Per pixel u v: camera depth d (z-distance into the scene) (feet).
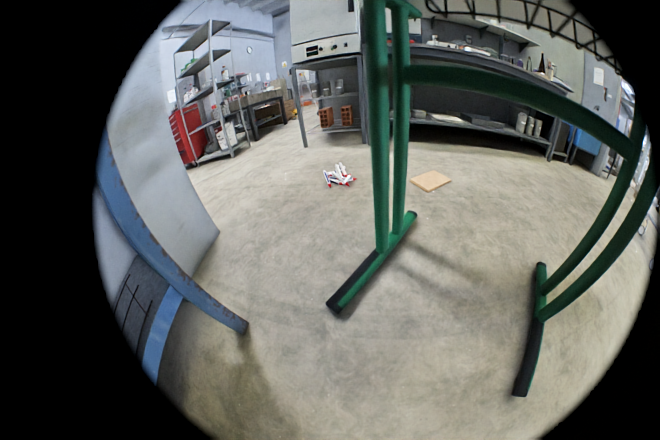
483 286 1.634
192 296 0.757
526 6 0.279
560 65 3.321
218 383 0.682
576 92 3.762
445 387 0.903
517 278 1.618
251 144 6.913
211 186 3.892
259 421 0.517
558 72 3.613
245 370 0.919
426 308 1.536
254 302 1.543
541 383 0.584
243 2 5.936
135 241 0.350
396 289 1.729
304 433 0.542
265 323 1.373
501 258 1.881
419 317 1.471
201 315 1.241
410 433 0.589
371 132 1.142
